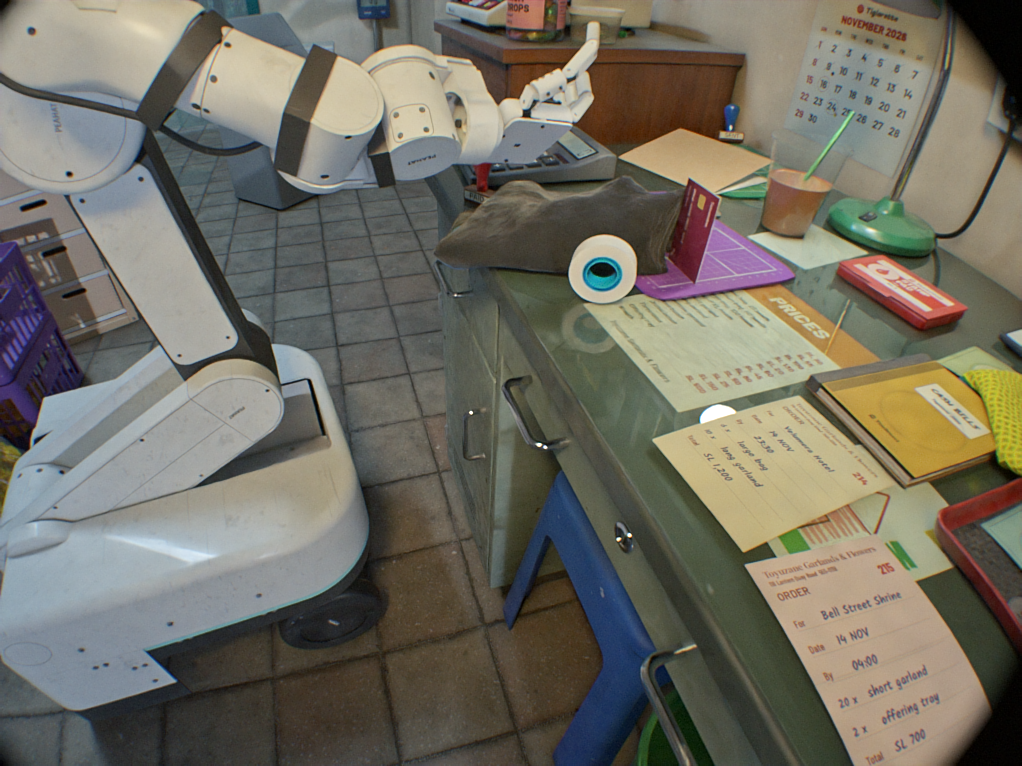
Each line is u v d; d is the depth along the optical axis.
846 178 0.735
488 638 0.982
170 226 0.582
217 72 0.369
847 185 0.736
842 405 0.355
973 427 0.333
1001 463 0.306
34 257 1.498
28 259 1.489
